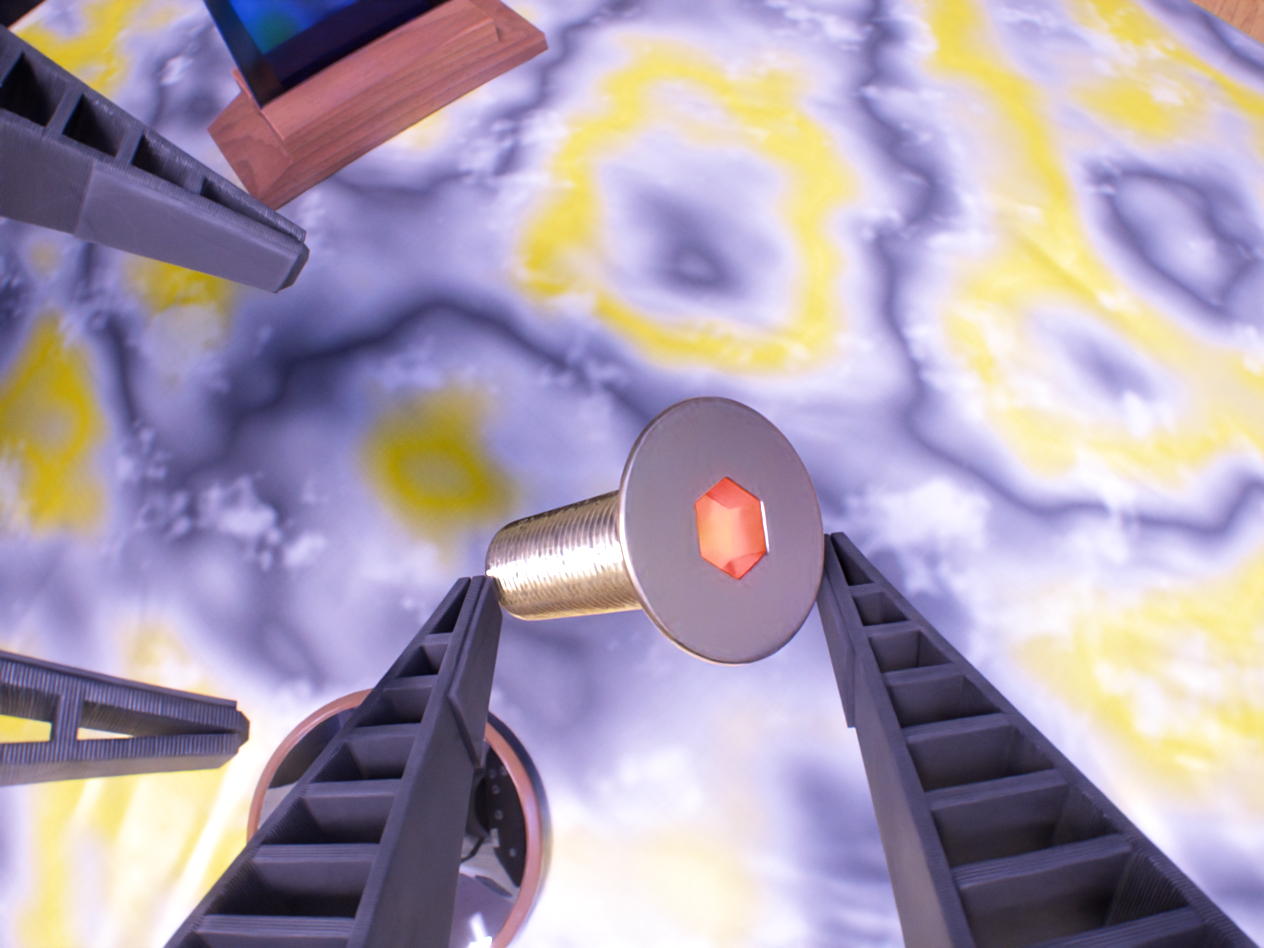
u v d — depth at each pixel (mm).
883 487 350
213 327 412
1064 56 452
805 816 300
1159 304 377
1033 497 343
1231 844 278
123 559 363
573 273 406
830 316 385
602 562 108
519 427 374
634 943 286
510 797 300
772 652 100
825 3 480
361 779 97
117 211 92
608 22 484
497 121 454
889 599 106
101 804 317
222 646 342
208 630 346
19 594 359
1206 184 407
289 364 398
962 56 454
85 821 314
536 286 404
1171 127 426
